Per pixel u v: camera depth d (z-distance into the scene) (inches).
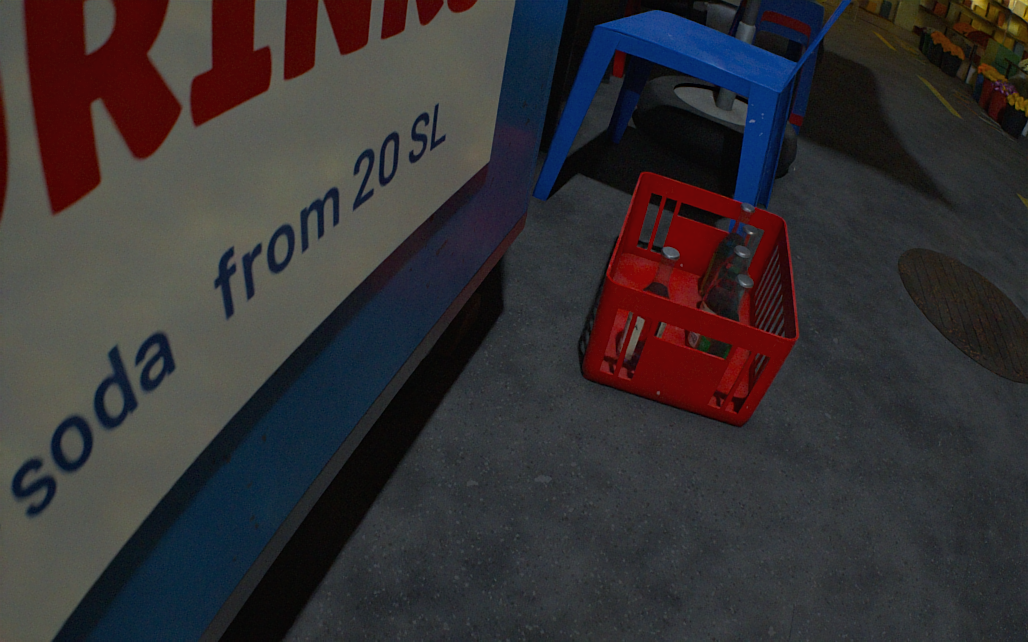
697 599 28.92
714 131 66.02
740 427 38.87
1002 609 28.42
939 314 54.90
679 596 28.97
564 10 27.89
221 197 10.82
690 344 42.71
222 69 9.40
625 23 48.90
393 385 24.51
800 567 30.94
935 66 256.19
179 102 8.72
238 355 13.18
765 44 104.96
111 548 9.92
